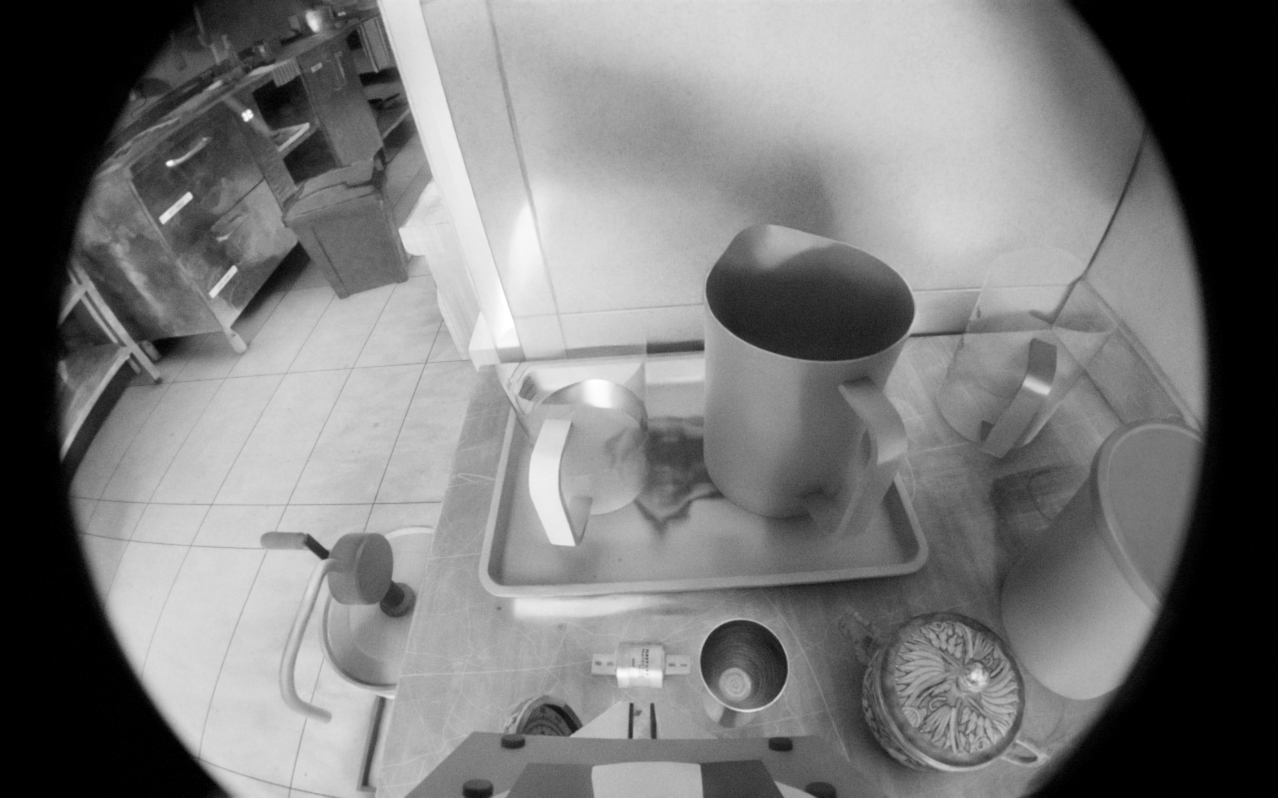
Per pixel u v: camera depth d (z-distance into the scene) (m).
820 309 0.396
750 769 0.056
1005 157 0.416
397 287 2.243
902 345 0.287
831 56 0.364
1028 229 0.469
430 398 1.736
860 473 0.432
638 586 0.354
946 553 0.378
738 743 0.119
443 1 0.334
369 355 1.926
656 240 0.482
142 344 1.968
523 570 0.396
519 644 0.360
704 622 0.361
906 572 0.343
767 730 0.308
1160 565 0.205
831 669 0.330
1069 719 0.279
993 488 0.412
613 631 0.362
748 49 0.362
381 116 3.608
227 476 1.557
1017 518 0.390
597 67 0.372
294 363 1.934
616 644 0.355
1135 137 0.387
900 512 0.383
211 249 1.799
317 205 1.900
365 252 2.117
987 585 0.356
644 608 0.372
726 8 0.342
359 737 1.015
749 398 0.319
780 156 0.423
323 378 1.856
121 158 1.421
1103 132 0.389
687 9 0.343
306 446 1.625
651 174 0.435
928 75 0.370
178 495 1.512
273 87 2.379
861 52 0.361
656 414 0.497
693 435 0.475
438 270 0.789
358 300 2.201
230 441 1.666
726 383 0.330
